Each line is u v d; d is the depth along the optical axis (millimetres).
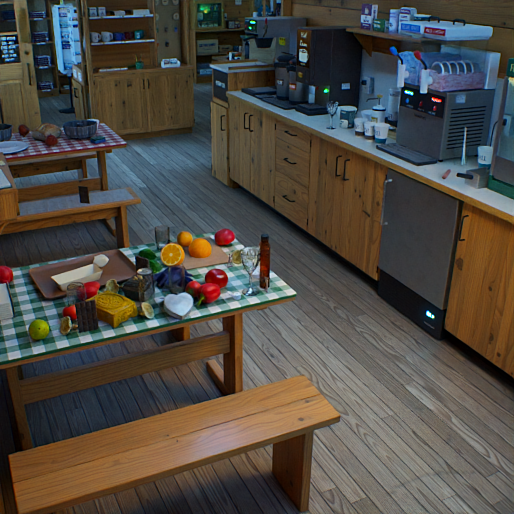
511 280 2896
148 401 2991
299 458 2288
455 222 3152
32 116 6579
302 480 2303
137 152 6928
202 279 2542
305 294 3974
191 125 7646
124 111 7216
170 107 7443
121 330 2185
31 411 2908
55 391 2527
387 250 3726
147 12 7017
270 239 4758
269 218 5147
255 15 9400
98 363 2586
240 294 2394
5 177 3123
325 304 3858
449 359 3321
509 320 2952
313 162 4355
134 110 7264
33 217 3985
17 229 4093
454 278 3257
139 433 2127
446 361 3304
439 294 3364
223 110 5585
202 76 10945
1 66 6239
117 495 2448
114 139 4558
